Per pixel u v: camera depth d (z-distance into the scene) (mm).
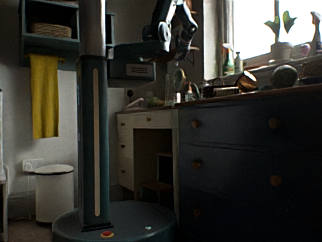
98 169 1098
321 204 881
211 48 2132
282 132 999
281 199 1006
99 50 1113
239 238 1185
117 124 2388
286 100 1011
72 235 1036
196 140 1428
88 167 1086
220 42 2137
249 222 1136
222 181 1268
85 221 1091
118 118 2366
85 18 1102
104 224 1104
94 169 1092
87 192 1087
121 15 2467
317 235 893
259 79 1653
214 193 1318
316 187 894
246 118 1140
